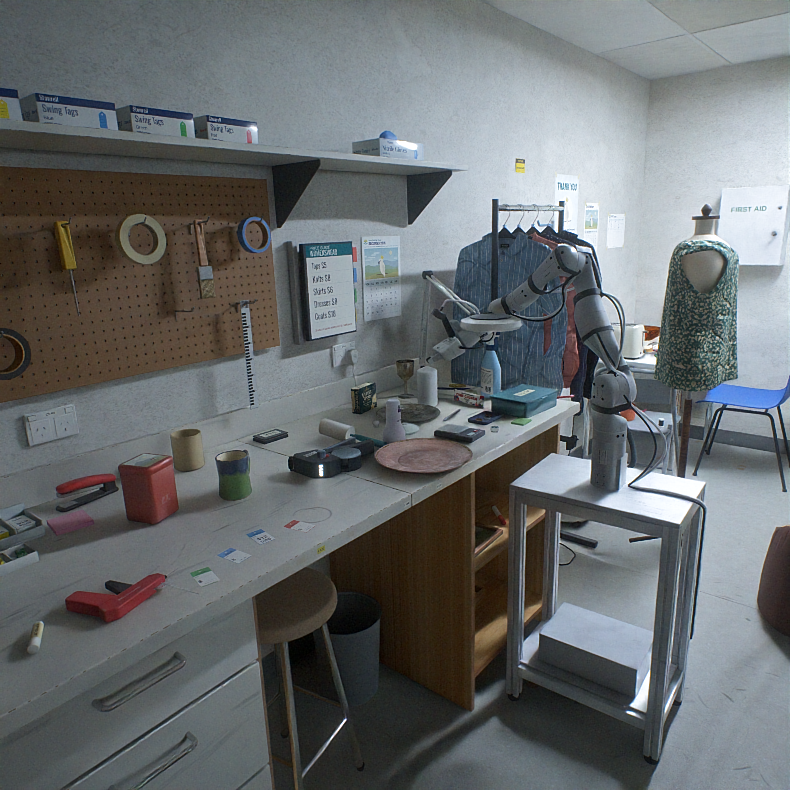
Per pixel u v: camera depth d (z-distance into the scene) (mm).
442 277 2608
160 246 1531
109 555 1217
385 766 1790
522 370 2445
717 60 3641
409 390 2391
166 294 1636
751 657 2181
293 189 1822
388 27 2156
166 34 1560
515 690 2001
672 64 3696
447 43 2415
